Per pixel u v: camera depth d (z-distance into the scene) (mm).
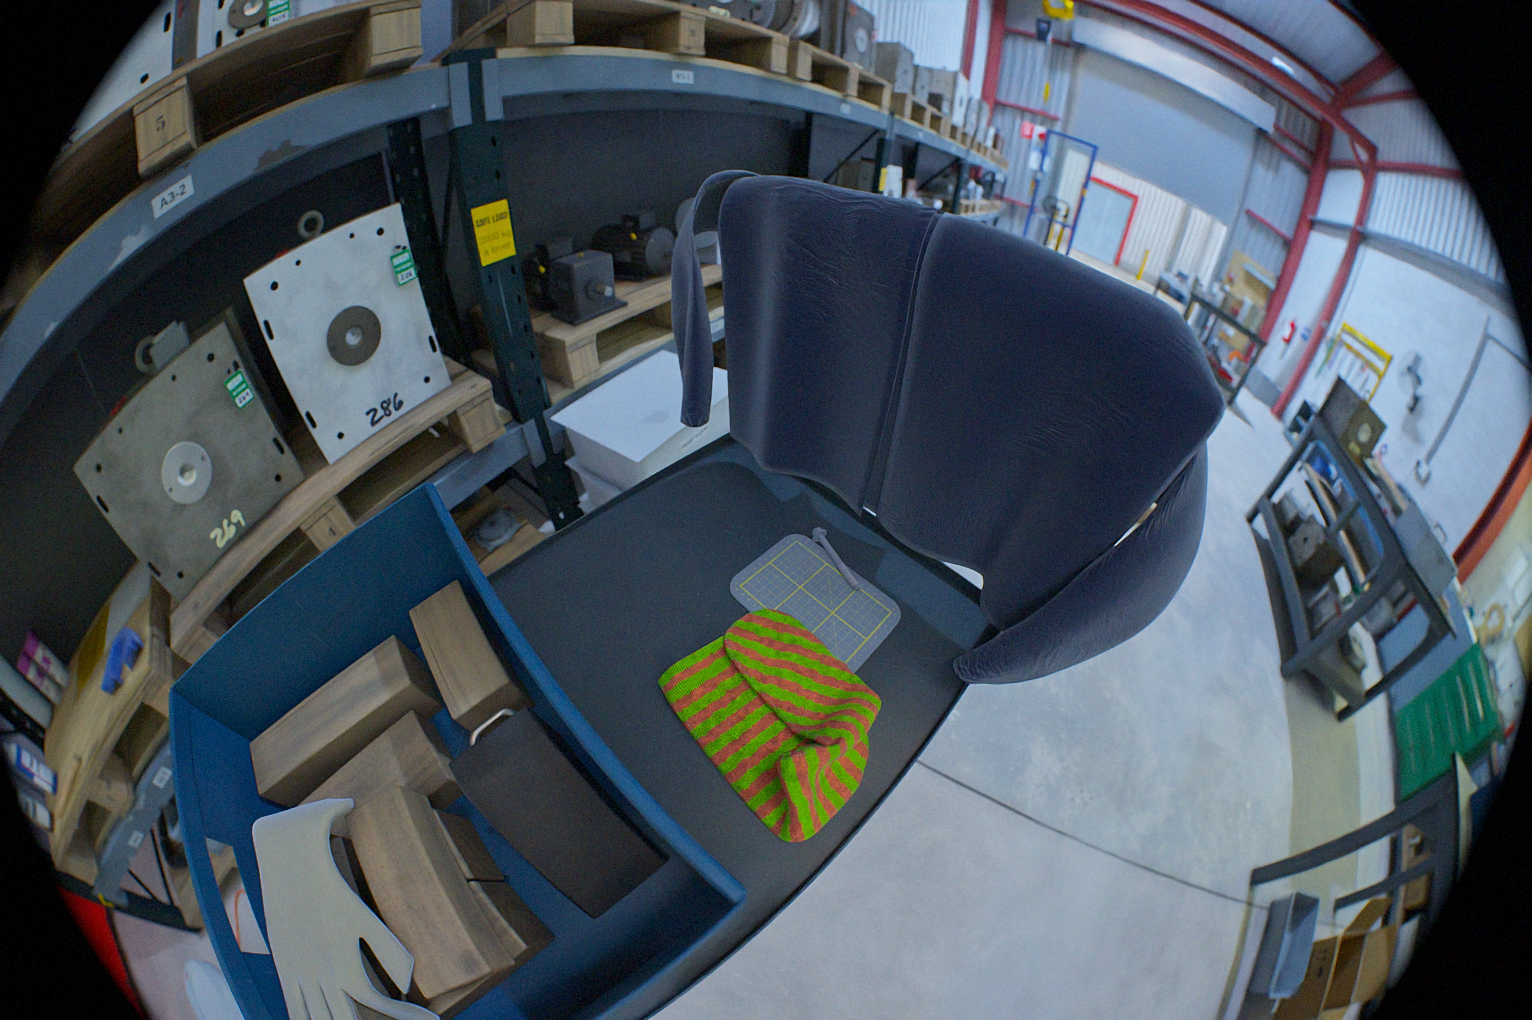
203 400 370
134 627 293
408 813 223
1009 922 690
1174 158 3328
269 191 433
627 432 1037
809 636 475
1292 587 1149
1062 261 258
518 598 496
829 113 1341
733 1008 585
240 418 461
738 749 391
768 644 469
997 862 806
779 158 2091
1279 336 3369
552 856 272
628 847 300
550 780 294
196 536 417
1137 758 943
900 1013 561
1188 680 1100
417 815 232
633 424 1060
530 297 1251
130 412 214
